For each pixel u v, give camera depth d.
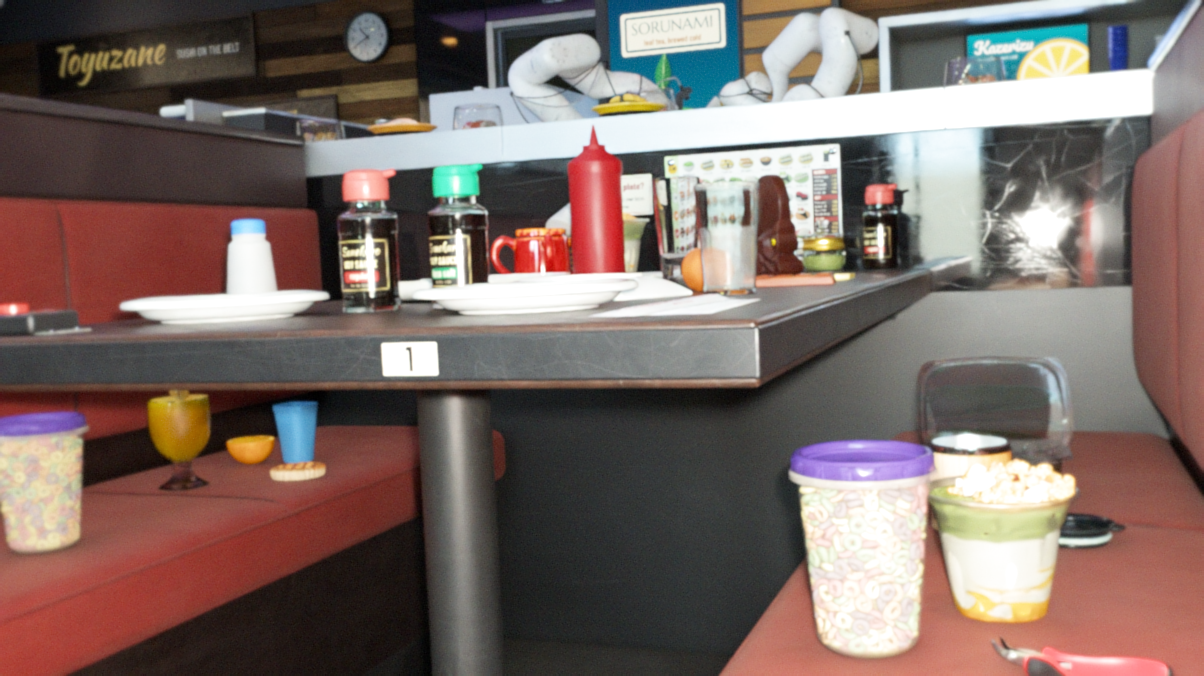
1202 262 1.114
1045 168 2.078
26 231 1.792
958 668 0.922
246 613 1.736
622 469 2.388
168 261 2.082
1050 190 2.078
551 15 6.676
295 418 2.016
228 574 1.590
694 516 2.346
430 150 2.450
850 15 2.854
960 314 2.147
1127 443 1.880
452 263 1.221
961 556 1.032
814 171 2.203
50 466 1.437
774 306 0.987
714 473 2.325
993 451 1.255
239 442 2.035
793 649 0.989
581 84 3.131
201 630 1.643
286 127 3.138
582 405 2.406
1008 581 1.014
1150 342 1.656
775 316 0.884
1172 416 1.442
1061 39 4.983
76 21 7.781
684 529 2.355
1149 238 1.632
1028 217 2.094
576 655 2.381
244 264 1.419
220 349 0.973
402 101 7.040
